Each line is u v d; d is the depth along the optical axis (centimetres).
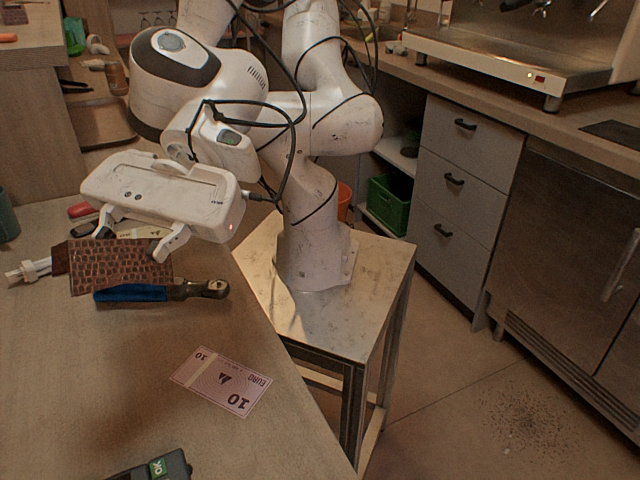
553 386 160.1
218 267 80.5
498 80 158.6
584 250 123.4
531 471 134.8
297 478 49.5
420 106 227.4
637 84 142.3
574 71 121.7
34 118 91.0
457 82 156.1
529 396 156.6
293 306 87.5
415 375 163.7
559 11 135.8
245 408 56.7
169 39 54.9
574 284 129.0
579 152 115.1
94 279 43.7
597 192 115.8
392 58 185.2
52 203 98.9
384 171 239.5
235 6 68.7
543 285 139.2
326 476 49.7
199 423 55.0
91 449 52.1
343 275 94.0
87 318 69.7
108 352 64.1
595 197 116.7
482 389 158.9
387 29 242.3
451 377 163.1
